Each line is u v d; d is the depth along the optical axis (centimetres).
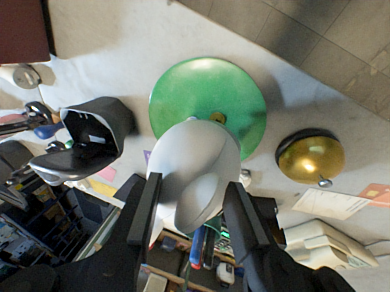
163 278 140.6
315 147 16.1
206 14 78.8
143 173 32.4
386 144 17.2
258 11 73.4
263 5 71.6
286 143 18.9
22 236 250.5
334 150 15.5
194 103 19.4
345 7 65.5
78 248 514.6
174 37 15.7
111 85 21.0
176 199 7.7
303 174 17.1
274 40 78.9
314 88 15.5
